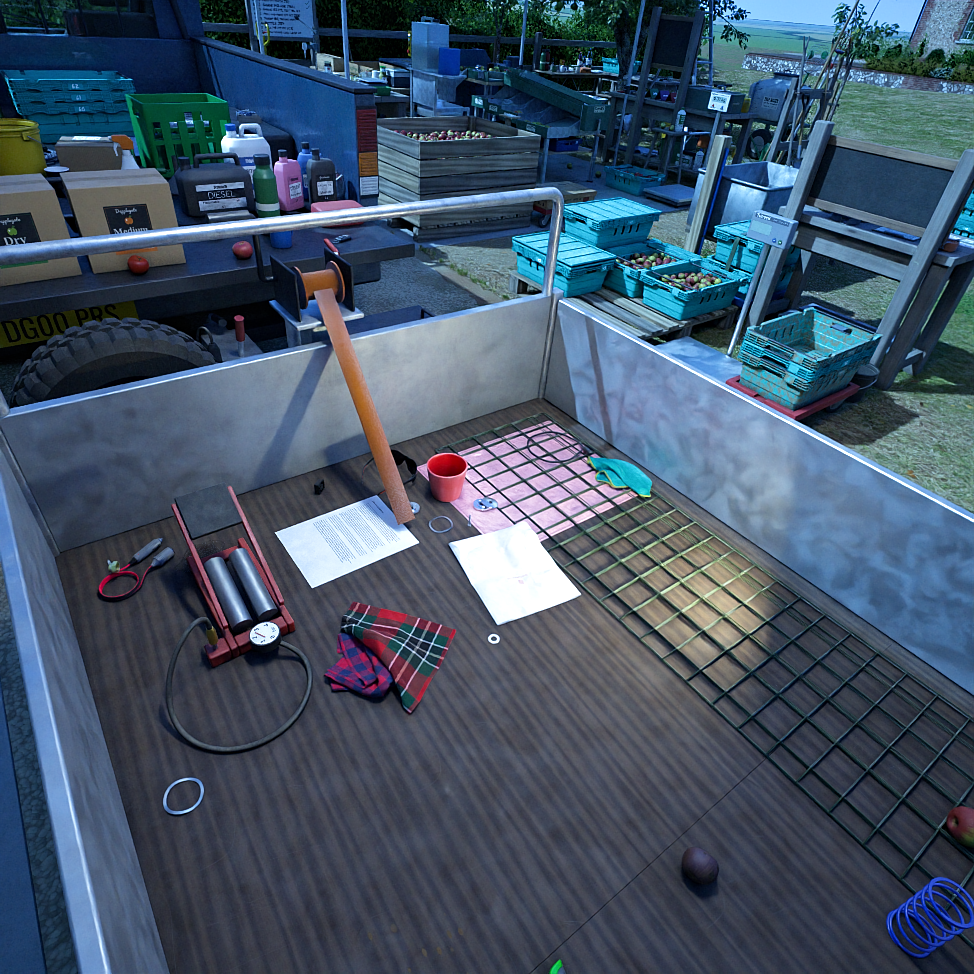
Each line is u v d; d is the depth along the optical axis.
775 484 1.506
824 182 3.541
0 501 1.041
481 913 0.927
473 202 1.574
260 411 1.536
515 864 0.983
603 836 1.025
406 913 0.921
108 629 1.275
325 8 9.009
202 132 3.075
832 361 2.956
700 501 1.712
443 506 1.652
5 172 2.747
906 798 1.112
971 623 1.246
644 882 0.976
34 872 1.453
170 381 1.367
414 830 1.012
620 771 1.114
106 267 2.142
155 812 1.006
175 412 1.411
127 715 1.133
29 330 2.362
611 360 1.814
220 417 1.482
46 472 1.316
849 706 1.254
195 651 1.249
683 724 1.196
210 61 3.869
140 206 2.099
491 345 1.874
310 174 2.811
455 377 1.857
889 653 1.367
